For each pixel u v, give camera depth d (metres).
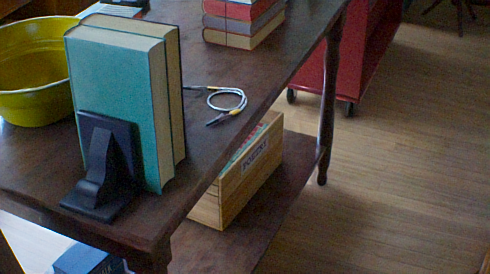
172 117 0.984
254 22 1.356
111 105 0.915
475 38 3.248
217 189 1.664
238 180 1.743
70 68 0.911
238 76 1.290
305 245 1.949
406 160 2.319
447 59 3.024
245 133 1.139
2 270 0.965
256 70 1.312
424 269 1.848
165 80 0.907
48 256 1.889
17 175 1.011
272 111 1.918
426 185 2.193
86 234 1.053
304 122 2.535
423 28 3.331
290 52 1.383
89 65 0.891
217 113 1.172
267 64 1.335
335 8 1.599
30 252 1.900
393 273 1.839
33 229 1.992
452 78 2.859
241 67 1.323
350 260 1.891
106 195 0.951
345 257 1.902
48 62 1.247
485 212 2.061
